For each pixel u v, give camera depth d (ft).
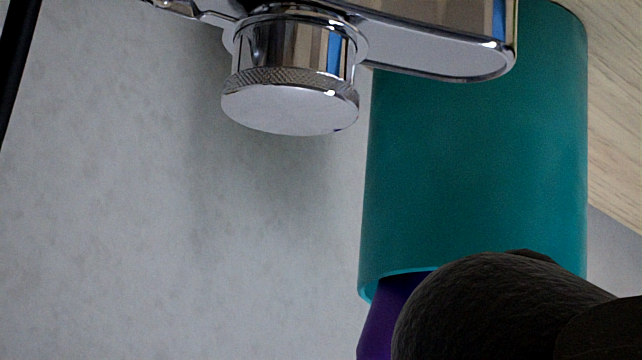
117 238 1.555
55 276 1.474
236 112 0.883
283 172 1.805
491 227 1.511
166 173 1.632
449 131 1.554
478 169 1.533
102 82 1.570
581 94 1.634
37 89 1.491
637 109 1.915
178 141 1.656
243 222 1.729
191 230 1.652
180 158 1.655
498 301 0.462
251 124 0.901
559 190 1.555
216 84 1.725
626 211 2.337
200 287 1.650
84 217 1.519
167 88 1.654
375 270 1.562
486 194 1.522
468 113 1.555
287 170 1.812
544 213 1.534
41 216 1.470
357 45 0.882
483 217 1.514
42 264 1.462
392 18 0.881
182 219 1.643
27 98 1.478
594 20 1.665
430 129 1.565
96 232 1.530
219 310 1.671
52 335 1.458
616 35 1.699
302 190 1.831
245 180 1.743
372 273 1.565
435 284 0.484
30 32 0.967
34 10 0.963
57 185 1.495
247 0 0.870
